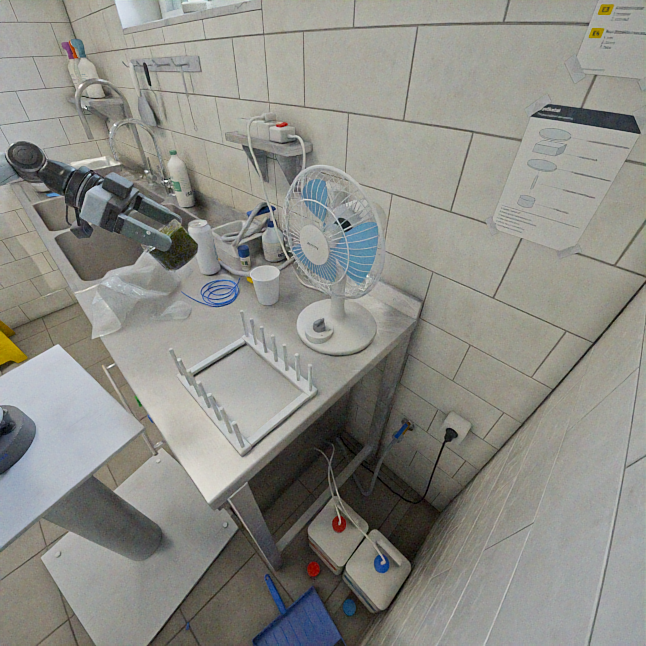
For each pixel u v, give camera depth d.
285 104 0.792
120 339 0.733
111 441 0.615
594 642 0.148
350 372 0.674
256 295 0.883
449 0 0.453
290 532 1.024
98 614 0.955
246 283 0.929
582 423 0.368
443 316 0.763
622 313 0.483
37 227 1.216
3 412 0.601
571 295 0.537
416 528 1.201
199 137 1.166
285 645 0.929
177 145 1.327
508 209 0.544
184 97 1.107
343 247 0.572
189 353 0.705
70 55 1.546
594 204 0.453
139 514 1.020
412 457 1.190
